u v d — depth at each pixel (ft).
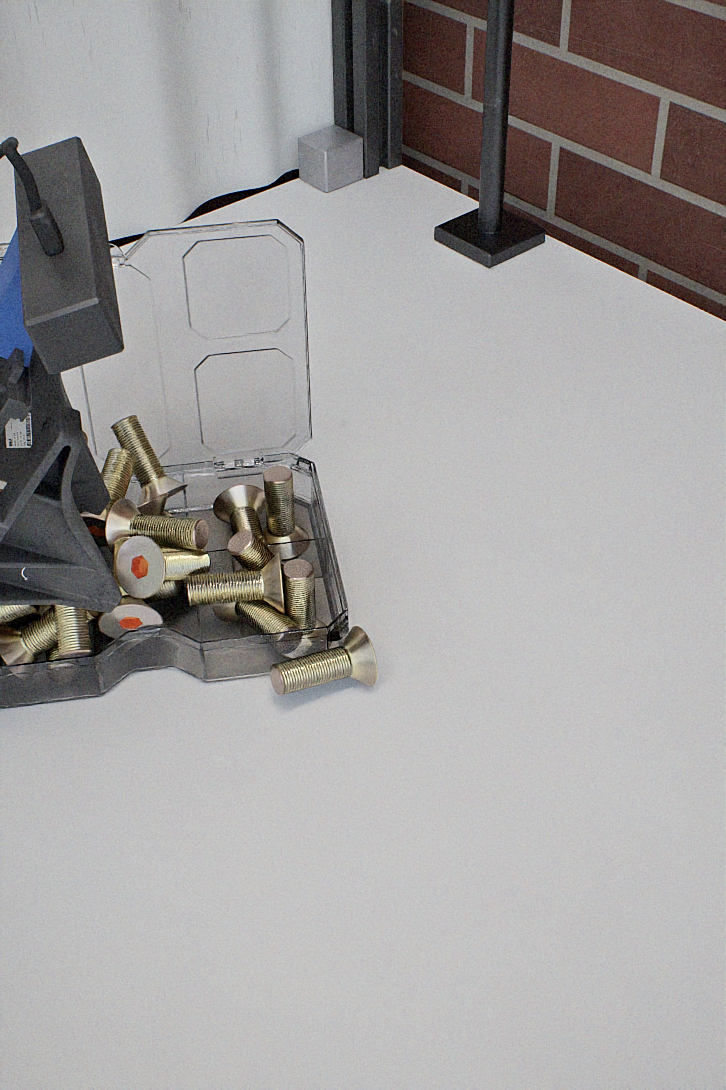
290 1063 1.797
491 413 2.897
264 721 2.250
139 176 3.422
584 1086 1.768
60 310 1.654
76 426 1.827
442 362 3.046
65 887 2.010
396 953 1.920
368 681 2.268
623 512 2.644
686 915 1.960
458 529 2.612
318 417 2.894
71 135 3.283
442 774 2.162
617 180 3.545
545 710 2.261
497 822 2.089
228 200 3.788
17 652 2.261
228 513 2.558
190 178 3.545
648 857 2.037
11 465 2.192
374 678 2.258
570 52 3.479
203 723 2.249
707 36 3.151
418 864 2.033
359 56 3.528
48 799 2.134
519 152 3.769
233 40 3.434
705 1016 1.840
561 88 3.554
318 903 1.984
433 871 2.023
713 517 2.629
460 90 3.839
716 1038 1.816
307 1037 1.825
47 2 3.078
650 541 2.579
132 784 2.154
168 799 2.131
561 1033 1.824
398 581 2.503
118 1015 1.853
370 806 2.116
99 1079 1.784
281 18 3.511
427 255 3.410
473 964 1.905
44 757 2.198
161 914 1.973
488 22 3.098
